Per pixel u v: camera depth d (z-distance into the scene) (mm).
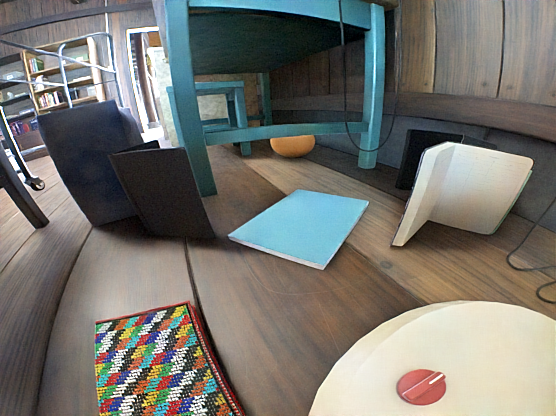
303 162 693
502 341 98
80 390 80
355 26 348
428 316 144
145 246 295
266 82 1032
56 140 240
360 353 127
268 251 283
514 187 228
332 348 151
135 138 376
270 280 237
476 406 55
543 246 237
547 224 279
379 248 284
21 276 196
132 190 268
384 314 182
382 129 614
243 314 191
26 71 1234
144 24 1721
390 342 126
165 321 162
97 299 189
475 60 284
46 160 1507
